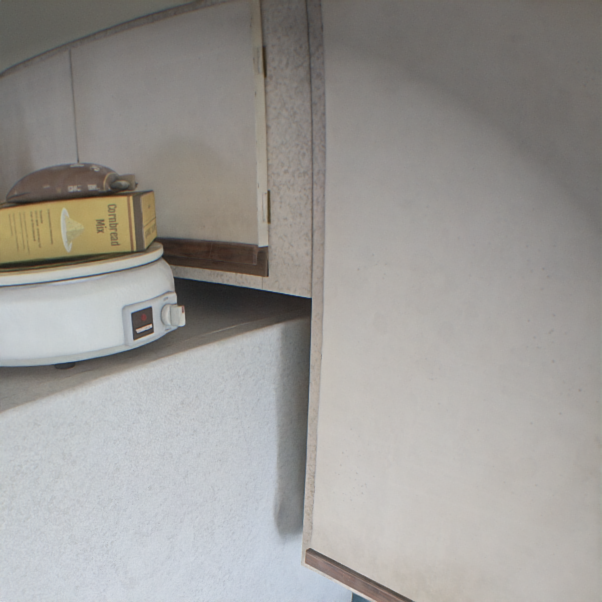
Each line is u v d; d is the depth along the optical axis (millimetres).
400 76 471
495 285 506
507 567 614
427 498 662
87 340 616
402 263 569
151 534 752
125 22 689
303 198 640
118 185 625
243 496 848
